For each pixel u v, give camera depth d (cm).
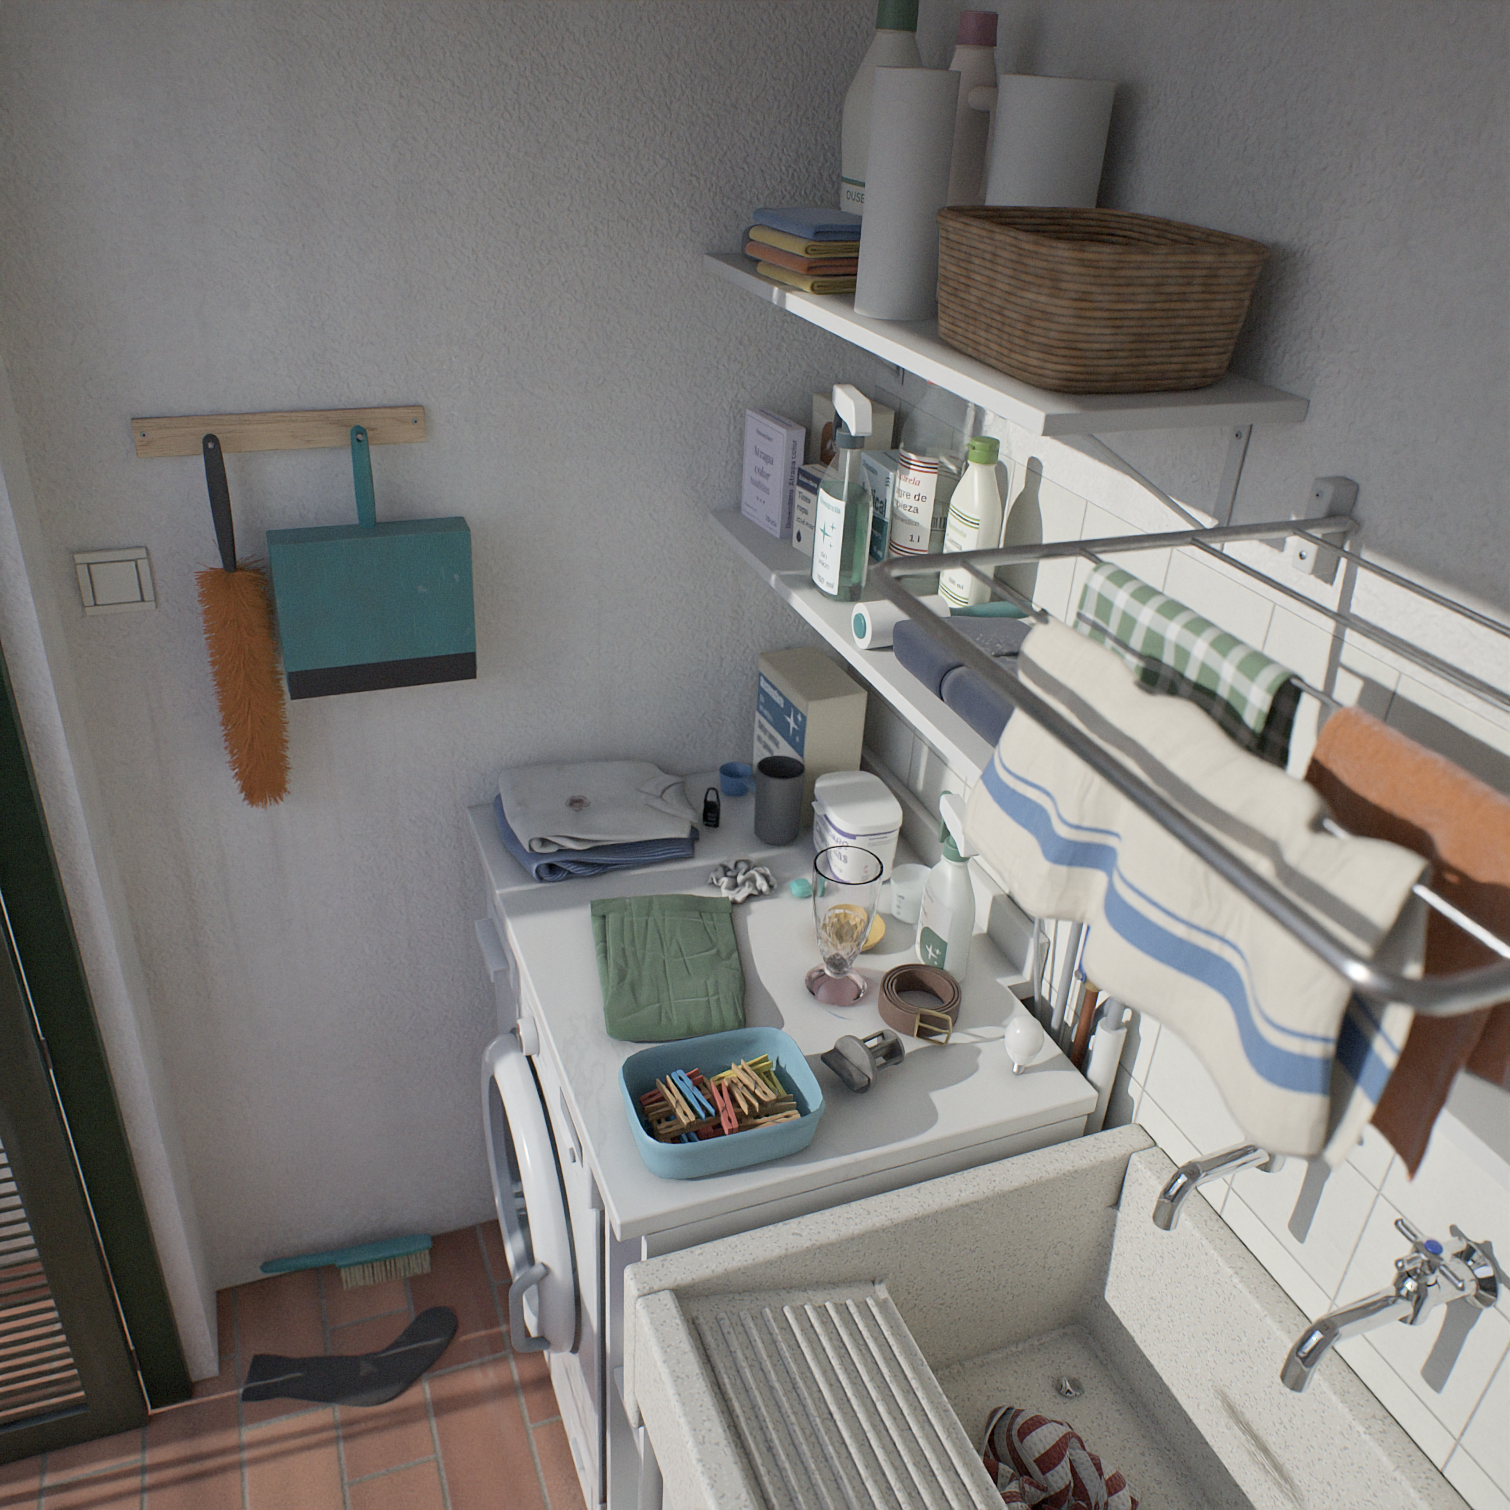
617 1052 147.3
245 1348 210.6
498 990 200.4
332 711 177.5
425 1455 196.4
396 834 190.3
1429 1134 71.5
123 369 148.1
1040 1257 146.8
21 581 139.1
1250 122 111.9
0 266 139.0
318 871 188.5
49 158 136.0
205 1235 213.3
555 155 154.0
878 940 164.8
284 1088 204.9
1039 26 137.5
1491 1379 105.9
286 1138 209.8
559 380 167.1
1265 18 108.7
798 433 168.6
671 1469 118.4
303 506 162.9
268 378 154.2
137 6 132.5
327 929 193.8
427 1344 211.9
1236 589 121.5
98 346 146.1
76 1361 185.7
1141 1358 146.0
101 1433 194.2
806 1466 113.4
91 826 158.8
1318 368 108.7
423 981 204.8
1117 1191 146.2
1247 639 121.0
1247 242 108.6
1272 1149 68.8
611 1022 147.9
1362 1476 115.6
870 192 128.0
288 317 151.9
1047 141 121.9
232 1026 195.8
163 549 159.2
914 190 125.6
